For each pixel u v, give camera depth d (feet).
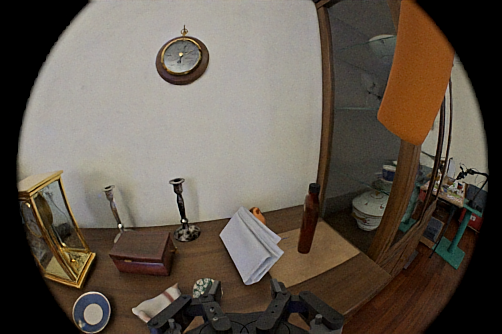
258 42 1.635
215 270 1.308
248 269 1.158
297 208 2.388
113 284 0.902
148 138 1.602
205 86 1.639
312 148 2.311
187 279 1.172
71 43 0.759
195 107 1.678
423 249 3.825
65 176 1.268
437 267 2.717
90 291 0.715
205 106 1.709
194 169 1.879
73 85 1.018
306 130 2.193
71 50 0.808
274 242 1.281
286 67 1.839
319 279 1.173
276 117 2.005
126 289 0.907
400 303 2.319
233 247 1.442
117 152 1.509
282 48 1.741
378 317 2.238
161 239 1.311
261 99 1.878
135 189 1.700
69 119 1.127
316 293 1.038
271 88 1.872
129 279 1.018
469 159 4.058
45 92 0.796
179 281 1.137
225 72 1.654
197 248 1.569
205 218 2.106
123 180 1.618
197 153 1.837
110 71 1.193
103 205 1.586
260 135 2.011
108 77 1.207
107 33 0.978
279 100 1.949
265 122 1.981
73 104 1.099
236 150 1.973
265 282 1.194
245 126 1.920
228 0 1.321
